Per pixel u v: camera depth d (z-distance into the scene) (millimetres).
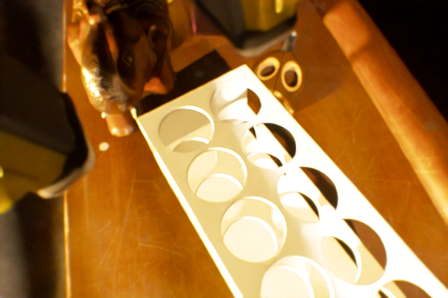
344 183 197
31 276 283
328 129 322
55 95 61
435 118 298
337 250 259
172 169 204
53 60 415
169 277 257
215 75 361
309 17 405
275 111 225
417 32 1892
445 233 268
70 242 273
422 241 266
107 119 311
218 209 191
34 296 275
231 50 380
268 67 365
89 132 328
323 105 337
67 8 428
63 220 308
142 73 239
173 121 244
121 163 309
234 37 56
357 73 355
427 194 286
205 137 270
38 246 296
